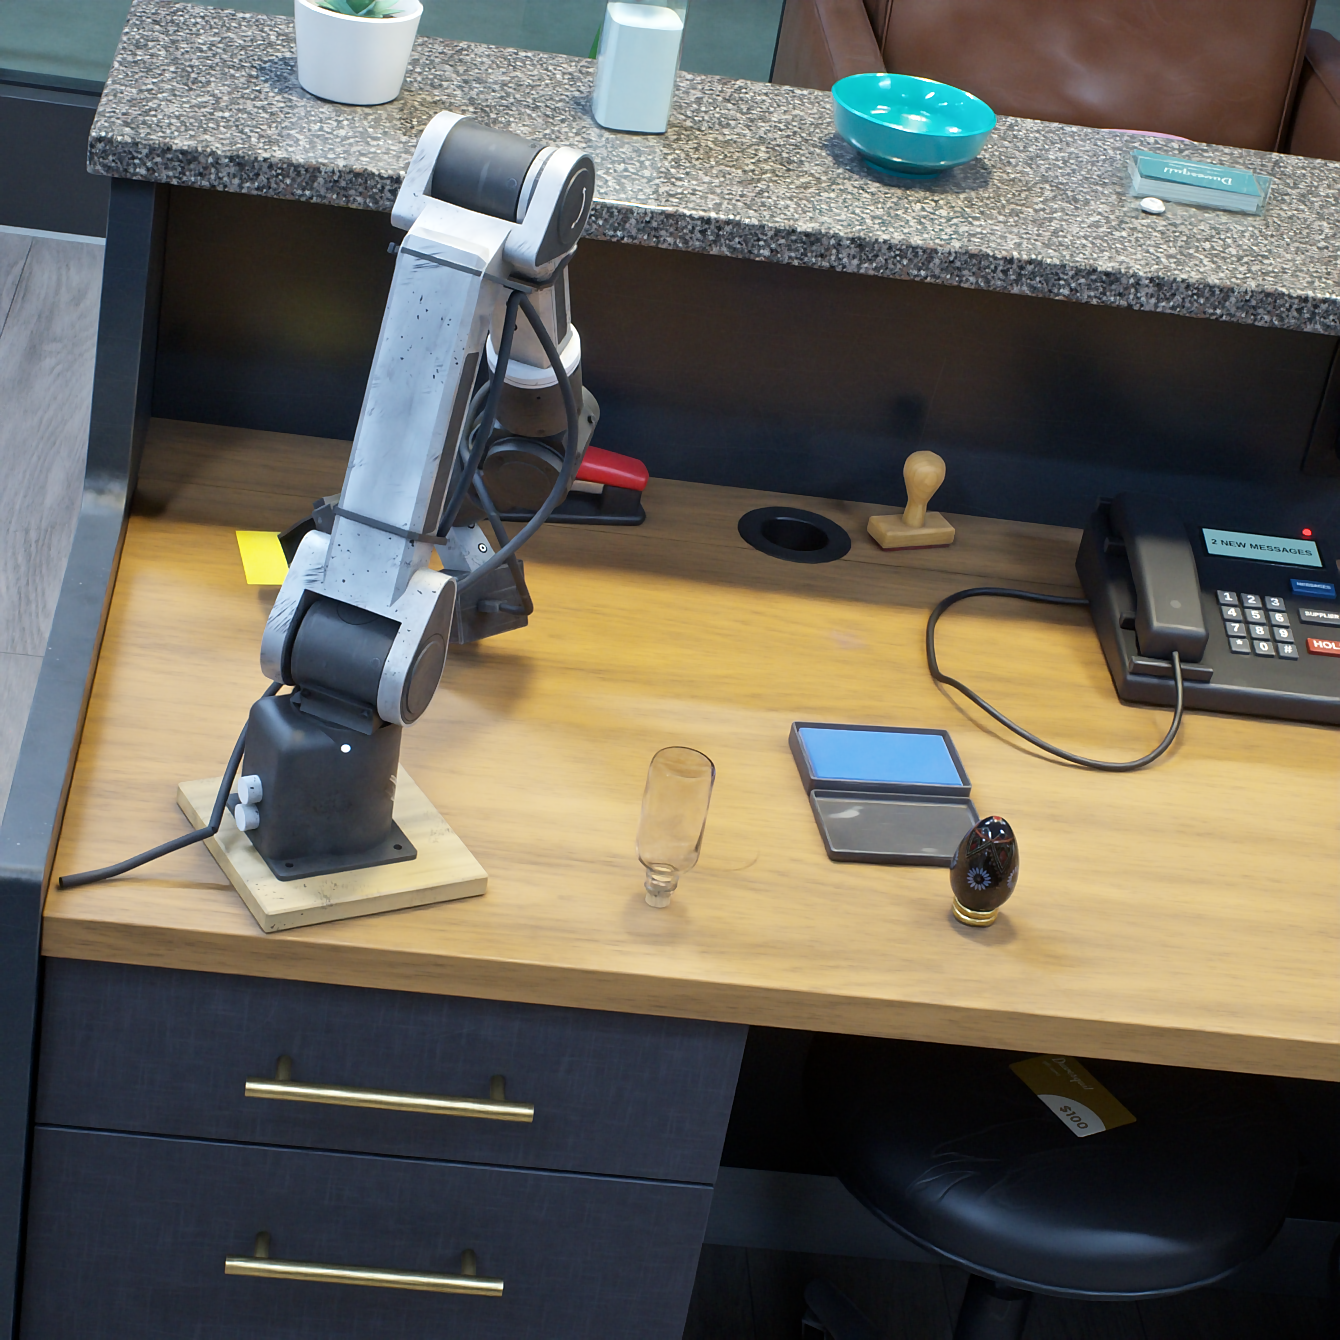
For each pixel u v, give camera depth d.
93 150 2.001
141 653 1.999
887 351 2.303
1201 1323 2.758
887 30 4.074
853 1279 2.733
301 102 2.106
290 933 1.757
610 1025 1.813
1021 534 2.364
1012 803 2.012
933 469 2.277
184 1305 1.906
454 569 2.019
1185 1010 1.836
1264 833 2.031
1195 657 2.146
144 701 1.948
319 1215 1.875
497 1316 1.925
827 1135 2.156
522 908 1.816
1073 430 2.346
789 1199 2.721
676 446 2.334
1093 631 2.243
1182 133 4.125
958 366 2.313
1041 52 4.076
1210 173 2.237
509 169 1.719
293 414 2.303
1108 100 4.104
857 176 2.157
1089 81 4.097
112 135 1.998
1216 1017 1.835
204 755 1.905
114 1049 1.802
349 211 2.223
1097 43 4.083
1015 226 2.121
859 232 2.063
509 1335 1.934
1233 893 1.960
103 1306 1.903
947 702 2.116
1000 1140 2.119
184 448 2.262
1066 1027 1.815
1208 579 2.244
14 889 1.718
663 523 2.282
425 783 1.918
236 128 2.043
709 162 2.133
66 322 4.197
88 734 1.904
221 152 2.007
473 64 2.231
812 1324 2.587
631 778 1.963
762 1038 2.628
